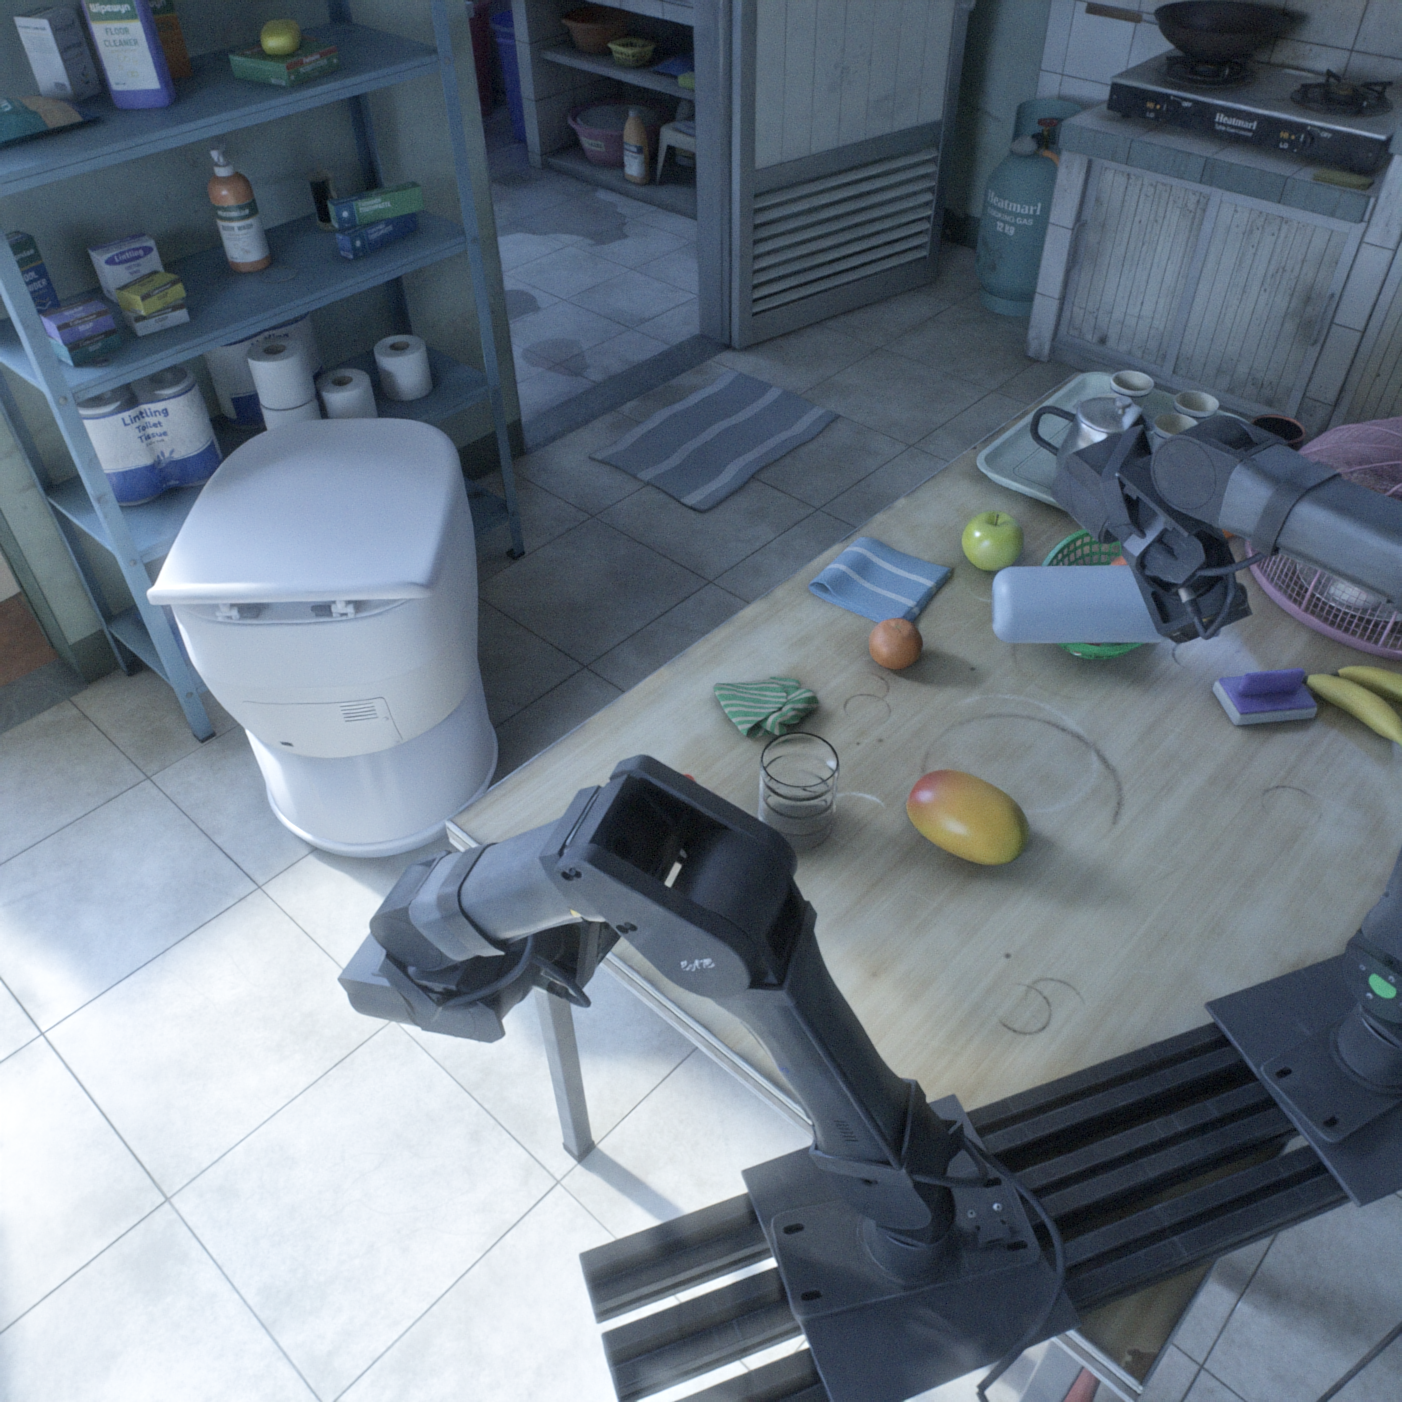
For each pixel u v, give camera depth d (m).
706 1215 0.899
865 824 1.233
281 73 1.936
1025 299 3.691
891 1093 0.758
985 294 3.763
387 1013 0.867
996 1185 0.907
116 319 2.048
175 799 2.282
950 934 1.132
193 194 2.216
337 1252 1.656
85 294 2.123
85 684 2.522
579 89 4.683
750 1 2.951
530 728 2.412
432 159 2.556
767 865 0.667
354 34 2.175
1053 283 3.358
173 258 2.243
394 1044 1.892
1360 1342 1.555
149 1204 1.708
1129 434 0.951
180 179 2.186
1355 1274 1.618
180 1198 1.714
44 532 2.303
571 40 4.533
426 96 2.477
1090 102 3.575
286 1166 1.747
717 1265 0.884
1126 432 0.957
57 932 2.058
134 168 2.118
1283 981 1.036
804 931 0.681
